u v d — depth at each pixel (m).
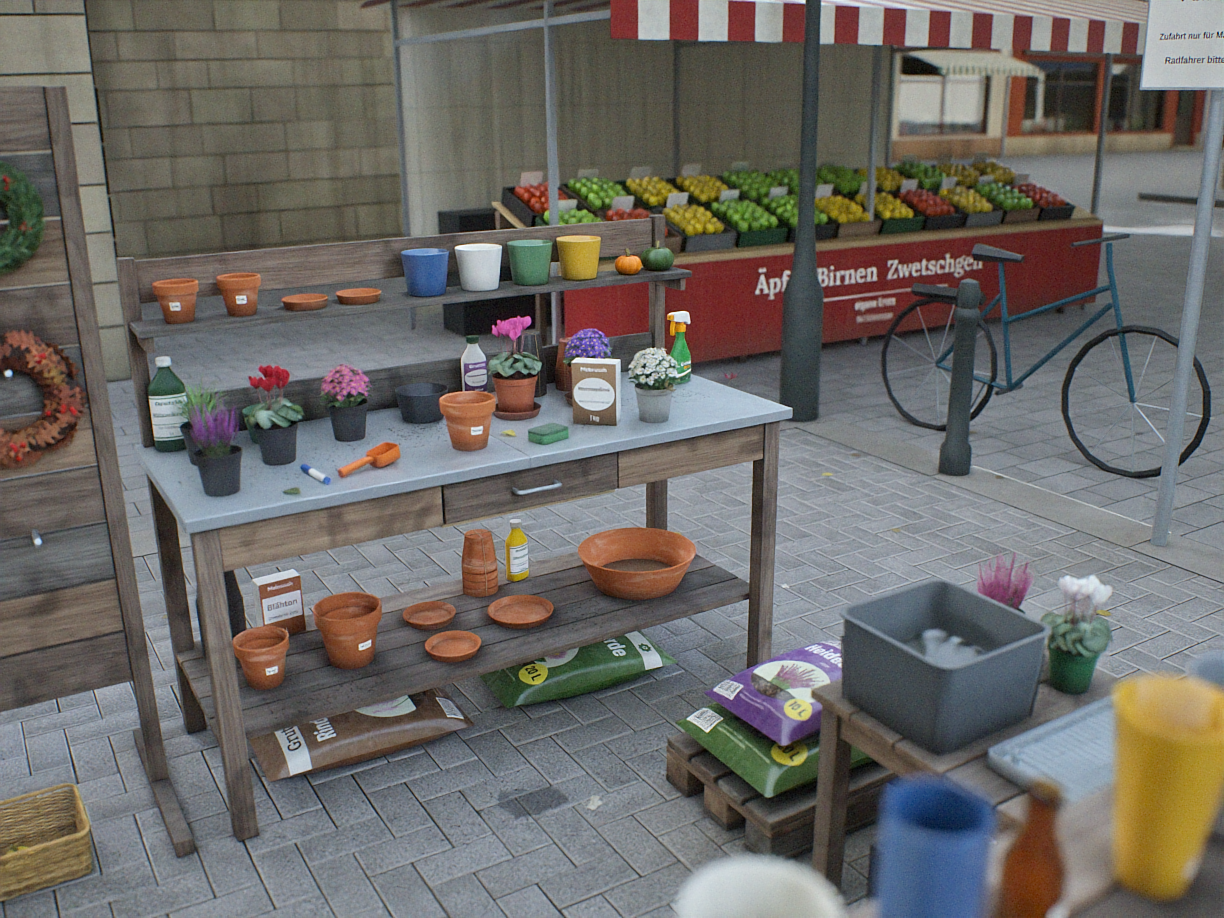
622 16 5.426
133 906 2.525
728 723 2.823
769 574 3.435
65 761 3.097
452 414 2.864
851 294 7.843
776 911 0.877
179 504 2.557
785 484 5.255
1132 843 1.042
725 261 7.220
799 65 10.186
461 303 8.522
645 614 3.361
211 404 2.792
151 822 2.830
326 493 2.616
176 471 2.788
